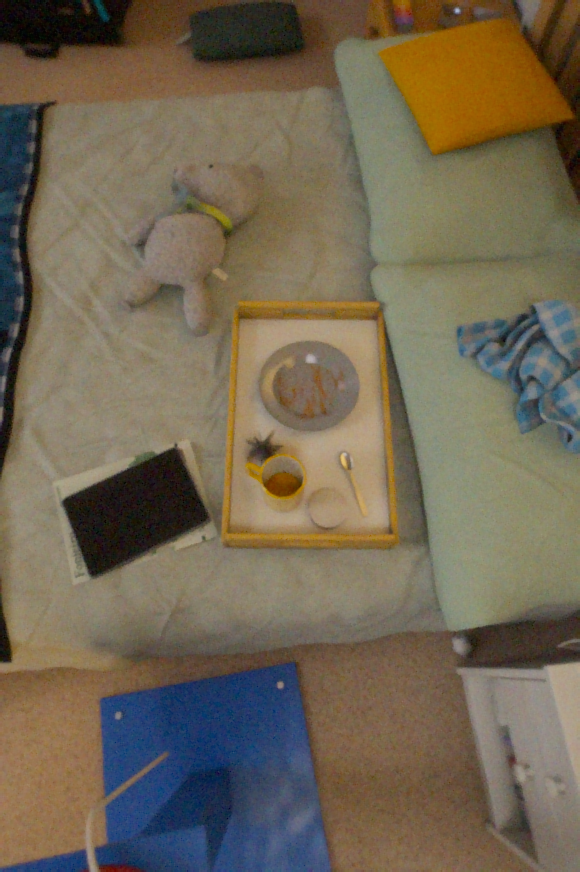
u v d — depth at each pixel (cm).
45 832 130.4
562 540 85.8
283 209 129.0
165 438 106.9
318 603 96.7
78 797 133.0
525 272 105.3
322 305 109.2
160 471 103.1
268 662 144.6
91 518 99.7
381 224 115.5
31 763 135.7
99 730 138.4
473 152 114.4
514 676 107.4
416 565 97.5
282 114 139.9
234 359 107.6
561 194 114.7
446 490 92.5
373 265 123.0
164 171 133.2
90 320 117.3
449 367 97.4
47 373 112.7
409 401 102.7
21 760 135.9
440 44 113.8
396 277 110.4
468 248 114.7
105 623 95.2
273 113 140.2
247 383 108.1
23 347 114.7
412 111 114.6
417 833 130.4
